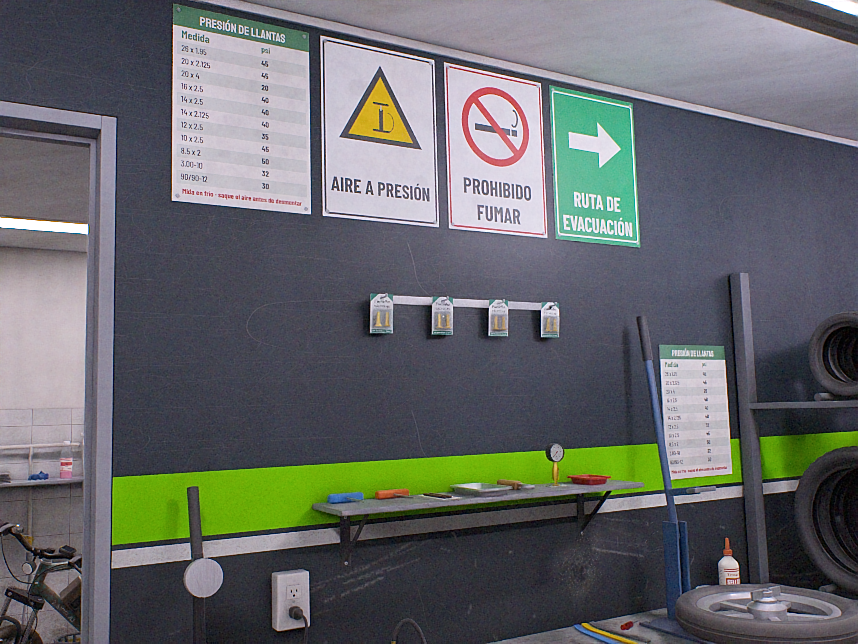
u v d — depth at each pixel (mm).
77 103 1686
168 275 1741
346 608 1862
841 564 2357
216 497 1743
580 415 2260
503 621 2067
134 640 1633
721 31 2104
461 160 2147
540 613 2125
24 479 4416
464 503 1850
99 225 1685
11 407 4427
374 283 1984
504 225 2194
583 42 2146
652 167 2500
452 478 2036
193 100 1805
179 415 1723
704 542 2444
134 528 1655
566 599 2171
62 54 1681
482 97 2202
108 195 1696
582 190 2346
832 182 2948
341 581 1863
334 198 1952
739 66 2328
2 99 1616
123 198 1712
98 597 1608
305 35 1956
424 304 2046
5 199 3527
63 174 3188
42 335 4540
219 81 1840
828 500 2448
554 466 2082
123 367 1677
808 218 2857
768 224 2746
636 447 2349
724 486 2511
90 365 1710
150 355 1706
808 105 2654
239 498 1767
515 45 2153
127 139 1728
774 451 2642
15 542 4364
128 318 1692
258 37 1898
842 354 2451
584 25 2050
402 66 2086
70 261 4651
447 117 2139
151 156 1750
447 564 2004
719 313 2581
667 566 2194
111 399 1658
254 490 1785
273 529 1797
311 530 1840
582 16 2002
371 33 2039
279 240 1874
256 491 1787
